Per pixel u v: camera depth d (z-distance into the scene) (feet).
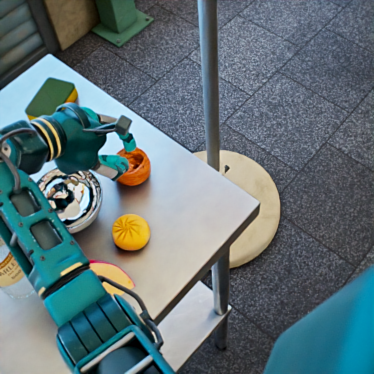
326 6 8.137
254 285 5.693
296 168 6.486
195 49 7.756
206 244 2.498
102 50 7.885
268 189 6.057
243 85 7.297
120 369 1.301
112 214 2.621
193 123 6.980
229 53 7.664
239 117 6.986
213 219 2.569
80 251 1.817
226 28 7.972
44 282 1.719
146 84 7.427
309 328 0.369
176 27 8.058
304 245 5.912
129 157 2.709
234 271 5.798
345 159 6.513
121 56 7.781
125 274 2.371
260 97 7.156
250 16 8.096
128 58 7.746
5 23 6.943
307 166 6.492
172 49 7.788
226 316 4.212
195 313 4.172
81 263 1.783
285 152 6.629
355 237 5.921
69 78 3.165
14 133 1.882
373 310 0.273
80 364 1.404
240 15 8.123
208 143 4.905
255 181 6.102
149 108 7.175
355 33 7.758
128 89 7.398
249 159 6.324
